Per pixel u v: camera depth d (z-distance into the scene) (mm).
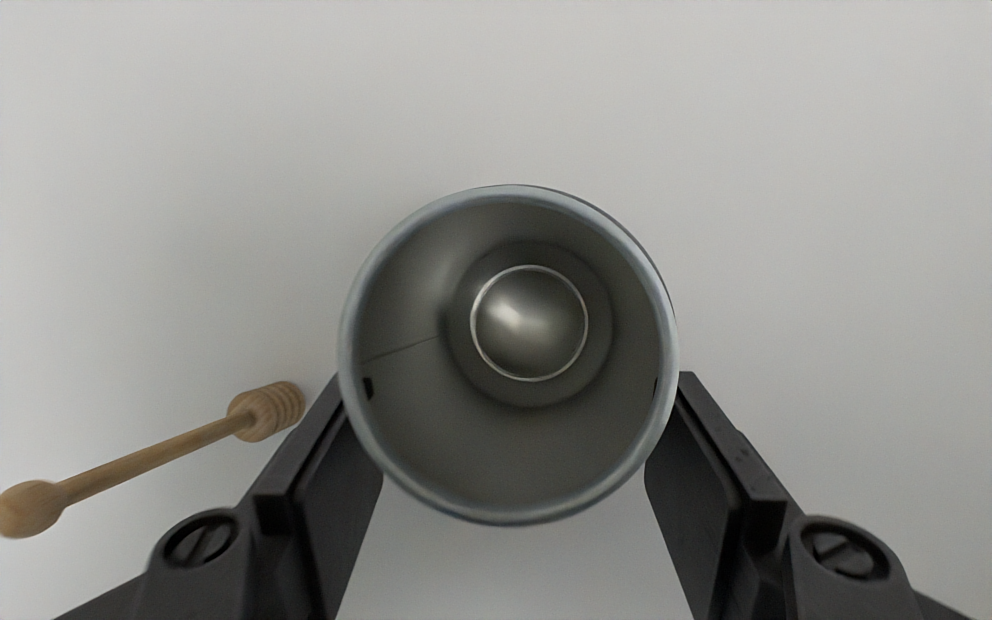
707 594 76
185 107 213
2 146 225
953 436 178
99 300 221
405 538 206
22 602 231
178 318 216
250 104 209
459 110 197
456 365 191
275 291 210
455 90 197
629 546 194
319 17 204
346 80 203
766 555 66
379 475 111
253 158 209
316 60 205
